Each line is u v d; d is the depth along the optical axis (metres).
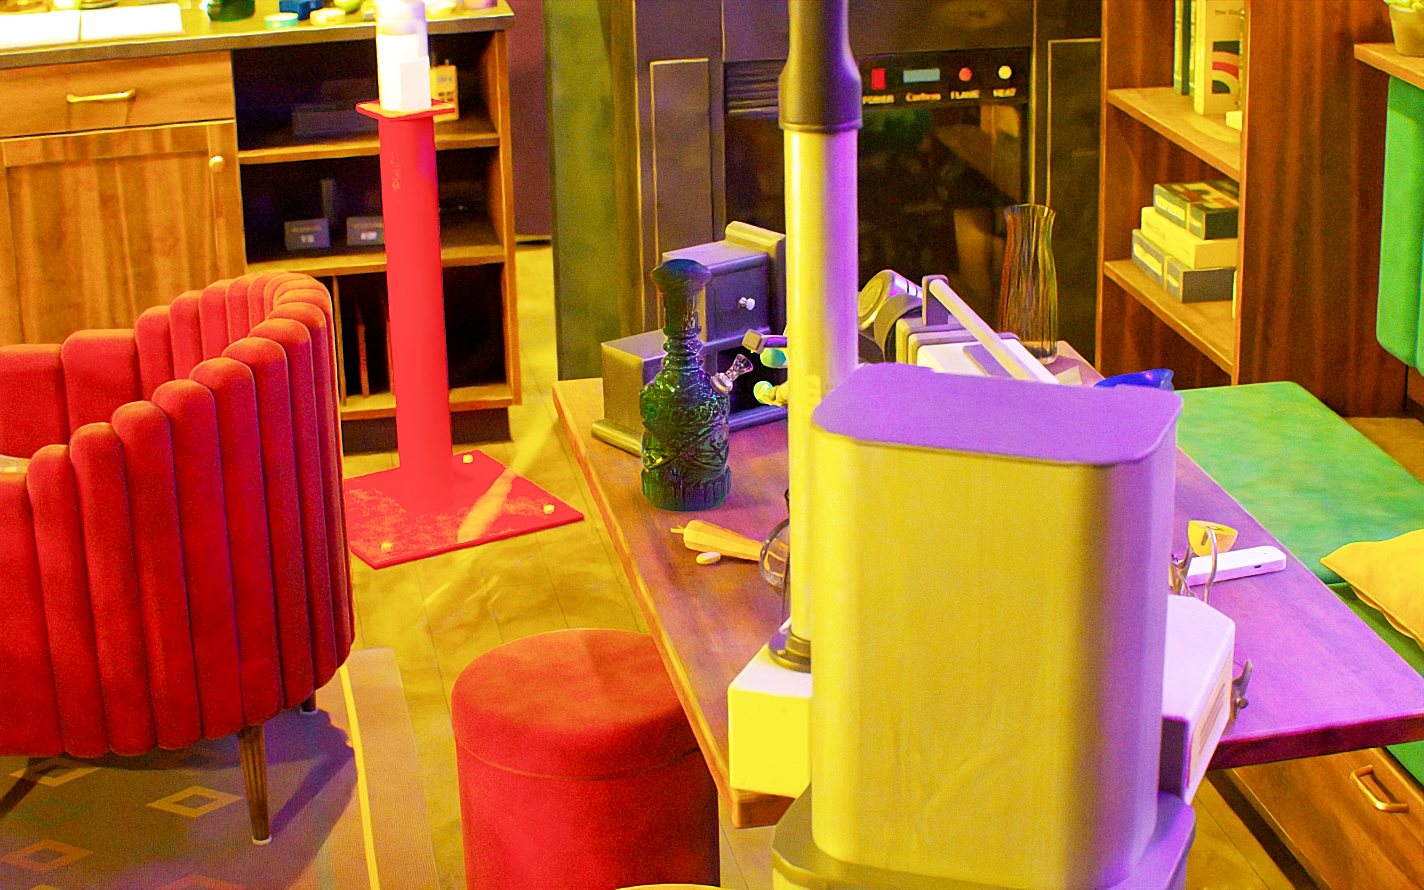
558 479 5.121
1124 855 1.757
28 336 5.026
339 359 5.210
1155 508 1.692
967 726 1.735
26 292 4.996
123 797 3.820
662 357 3.055
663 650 2.561
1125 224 4.855
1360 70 4.091
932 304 2.337
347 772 3.899
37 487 3.353
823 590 1.755
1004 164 5.234
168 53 4.883
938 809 1.764
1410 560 3.202
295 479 3.564
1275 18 4.034
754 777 1.968
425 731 4.045
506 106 5.074
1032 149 5.037
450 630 4.423
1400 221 4.033
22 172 4.917
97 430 3.364
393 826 3.730
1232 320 4.494
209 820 3.750
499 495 5.005
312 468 3.603
